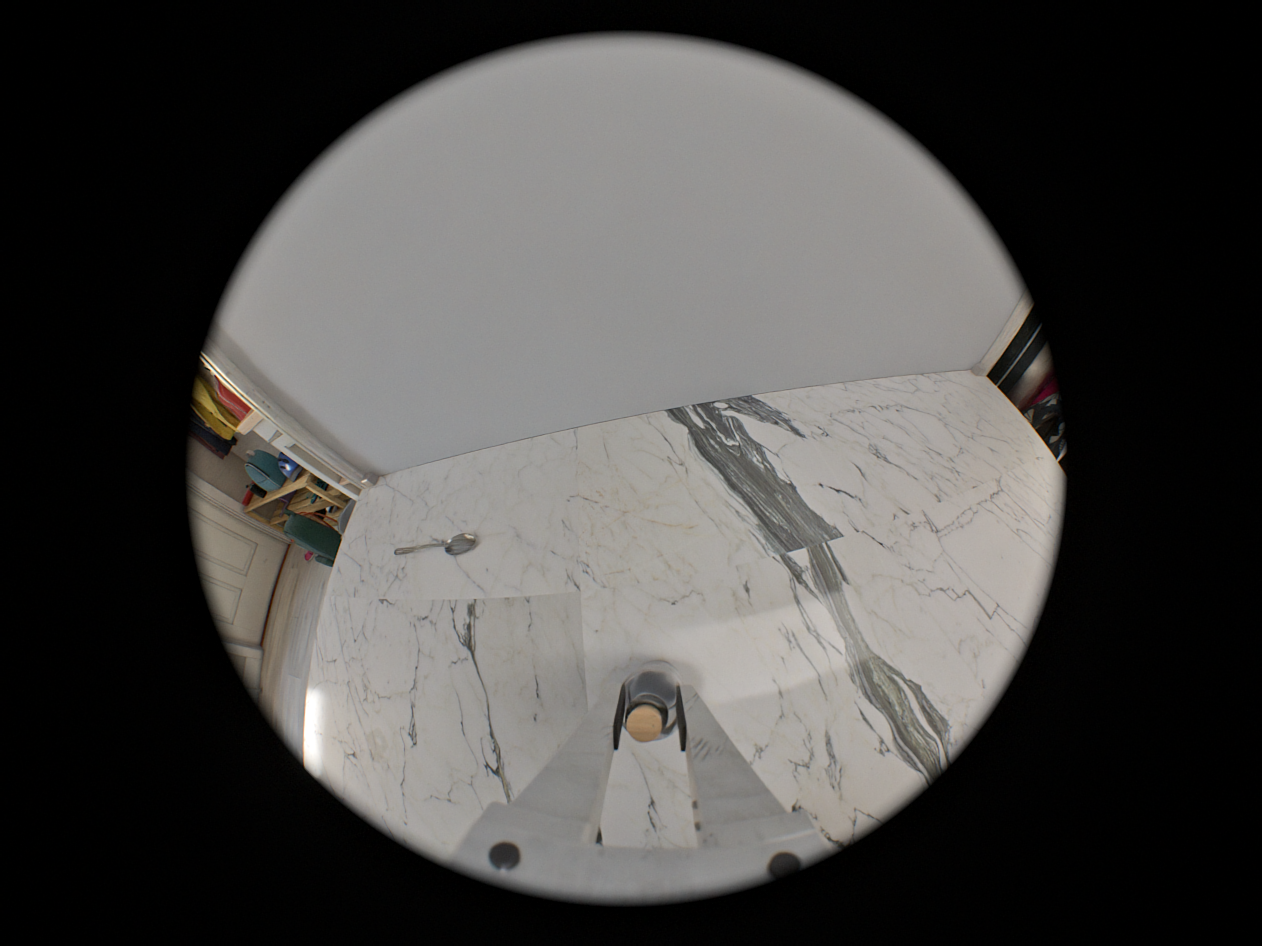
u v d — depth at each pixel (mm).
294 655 789
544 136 106
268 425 442
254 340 141
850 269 187
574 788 53
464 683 184
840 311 225
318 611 939
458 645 204
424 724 162
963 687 103
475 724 163
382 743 147
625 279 197
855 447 254
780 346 263
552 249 170
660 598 208
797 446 268
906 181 108
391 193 108
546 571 236
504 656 196
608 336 240
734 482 257
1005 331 206
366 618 226
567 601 218
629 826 110
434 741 153
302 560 1156
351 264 136
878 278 190
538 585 230
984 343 239
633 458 294
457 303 190
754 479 255
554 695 175
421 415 281
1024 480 170
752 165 126
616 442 312
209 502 708
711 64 70
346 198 97
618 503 266
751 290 210
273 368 173
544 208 145
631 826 110
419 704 172
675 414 322
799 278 199
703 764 62
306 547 896
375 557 273
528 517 273
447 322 201
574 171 127
